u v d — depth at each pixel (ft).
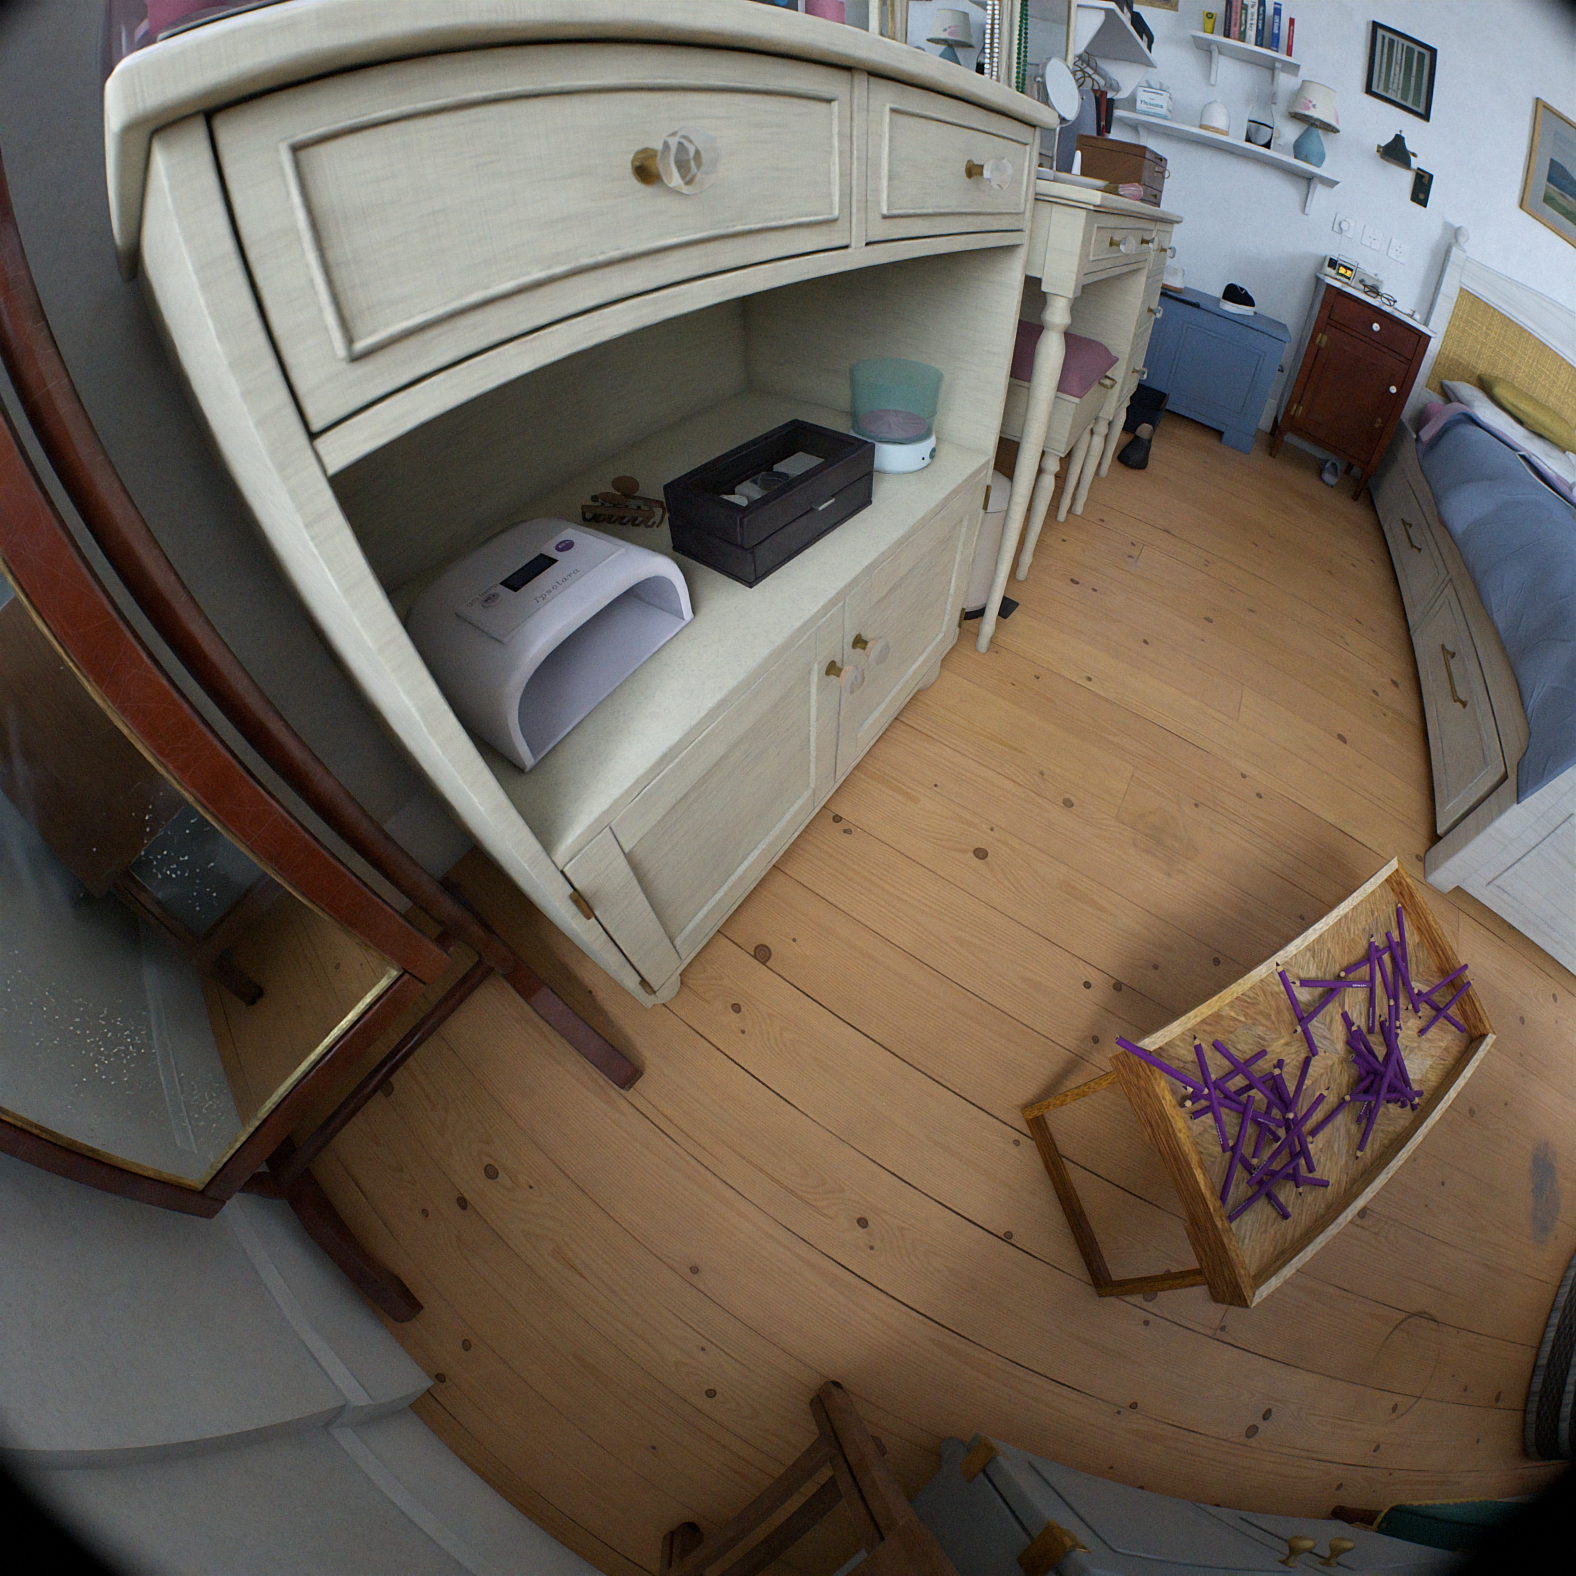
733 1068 2.149
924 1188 1.831
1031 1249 1.640
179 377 0.835
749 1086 2.104
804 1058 2.169
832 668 1.912
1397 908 1.682
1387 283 3.876
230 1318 0.833
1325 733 3.048
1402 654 3.523
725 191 0.730
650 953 1.821
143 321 0.799
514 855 1.145
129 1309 0.520
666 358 2.304
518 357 0.649
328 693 1.871
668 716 1.443
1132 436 5.681
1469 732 2.347
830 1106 2.048
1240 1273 0.992
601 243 0.642
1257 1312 1.269
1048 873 2.617
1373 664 3.445
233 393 0.411
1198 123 4.088
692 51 0.523
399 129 0.361
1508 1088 1.454
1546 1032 1.534
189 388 0.757
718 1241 1.731
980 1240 1.686
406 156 0.389
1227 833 2.674
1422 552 3.583
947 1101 2.033
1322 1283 1.253
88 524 0.561
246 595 1.459
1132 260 2.490
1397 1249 1.211
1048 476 3.324
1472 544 2.440
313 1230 1.415
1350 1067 1.368
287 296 0.389
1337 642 3.593
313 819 2.002
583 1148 1.939
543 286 0.619
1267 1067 1.440
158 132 0.172
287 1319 1.035
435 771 1.211
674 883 1.787
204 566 1.297
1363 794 2.744
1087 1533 0.473
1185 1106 1.403
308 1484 0.513
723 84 0.585
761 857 2.230
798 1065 2.152
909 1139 1.952
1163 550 4.247
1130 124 4.547
